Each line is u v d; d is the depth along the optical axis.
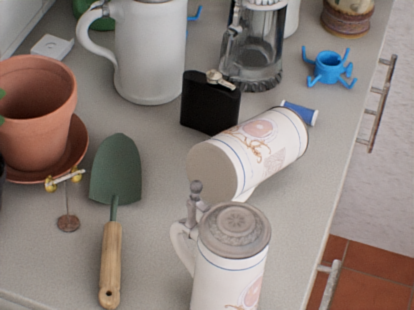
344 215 2.253
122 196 1.170
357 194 2.184
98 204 1.163
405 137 2.001
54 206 1.155
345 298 2.169
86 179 1.194
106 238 1.084
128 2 1.187
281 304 1.067
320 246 1.138
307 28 1.475
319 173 1.232
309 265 1.114
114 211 1.116
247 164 1.054
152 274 1.087
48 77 1.194
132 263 1.097
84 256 1.099
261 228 0.926
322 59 1.381
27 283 1.062
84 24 1.213
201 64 1.386
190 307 1.037
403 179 2.094
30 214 1.142
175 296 1.065
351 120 1.316
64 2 1.483
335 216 2.267
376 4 1.545
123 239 1.124
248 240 0.911
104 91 1.325
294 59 1.412
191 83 1.217
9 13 1.321
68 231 1.123
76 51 1.389
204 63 1.388
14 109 1.217
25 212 1.144
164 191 1.188
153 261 1.102
